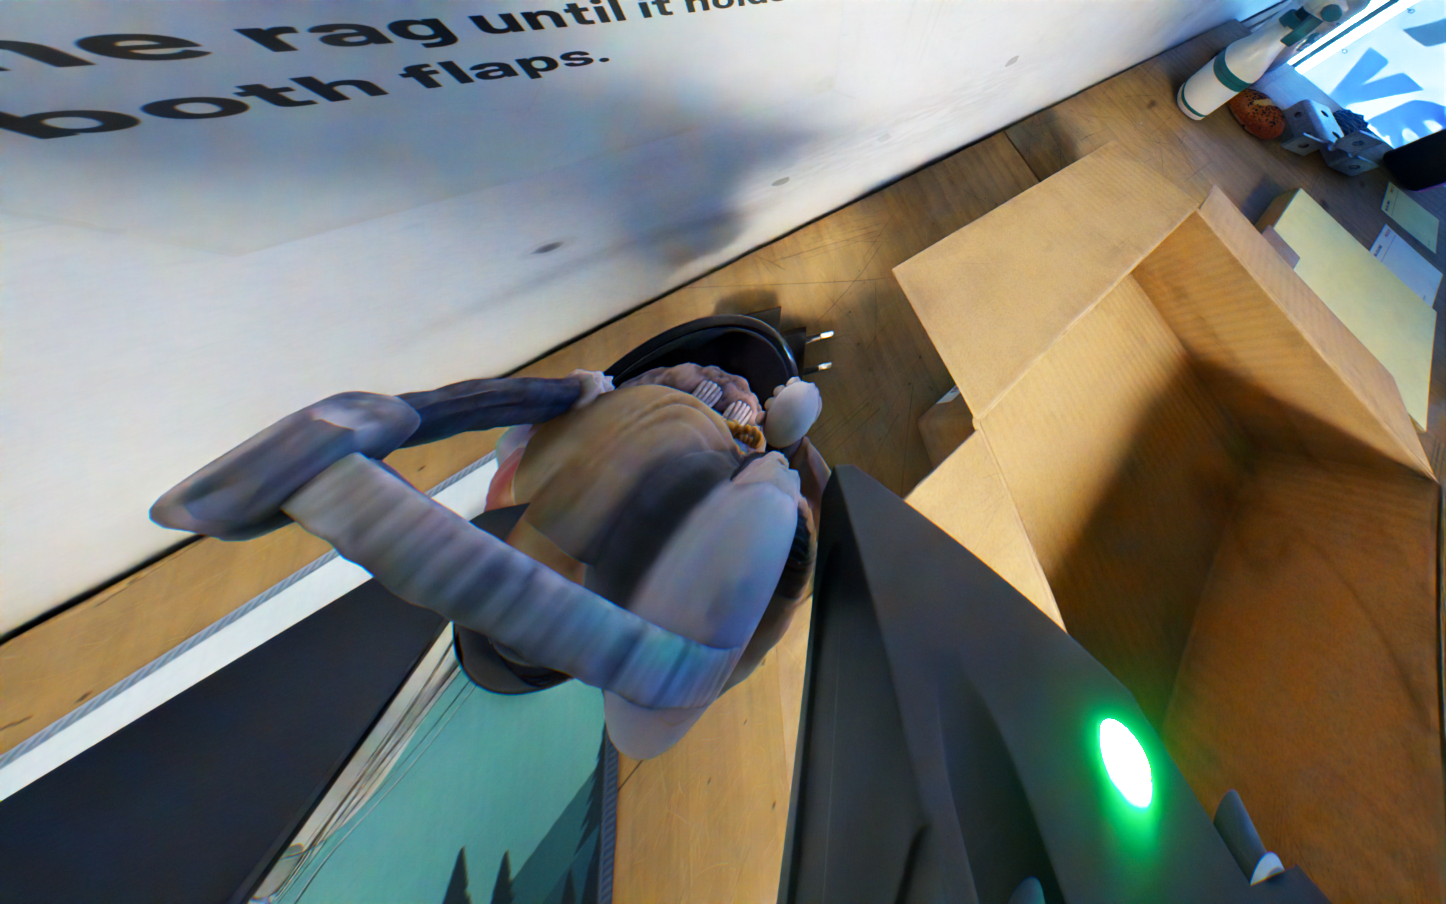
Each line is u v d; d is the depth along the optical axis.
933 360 0.324
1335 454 0.322
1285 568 0.288
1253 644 0.269
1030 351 0.232
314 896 0.194
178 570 0.216
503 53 0.119
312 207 0.129
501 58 0.119
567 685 0.216
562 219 0.184
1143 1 0.436
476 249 0.172
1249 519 0.326
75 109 0.097
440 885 0.198
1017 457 0.305
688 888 0.207
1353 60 2.237
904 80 0.262
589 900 0.202
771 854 0.215
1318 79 2.371
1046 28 0.335
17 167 0.101
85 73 0.094
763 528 0.058
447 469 0.237
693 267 0.296
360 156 0.123
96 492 0.177
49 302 0.123
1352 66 2.242
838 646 0.063
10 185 0.103
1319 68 2.364
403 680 0.056
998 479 0.198
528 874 0.201
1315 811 0.219
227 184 0.116
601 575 0.063
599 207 0.191
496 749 0.208
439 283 0.177
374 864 0.197
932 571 0.066
